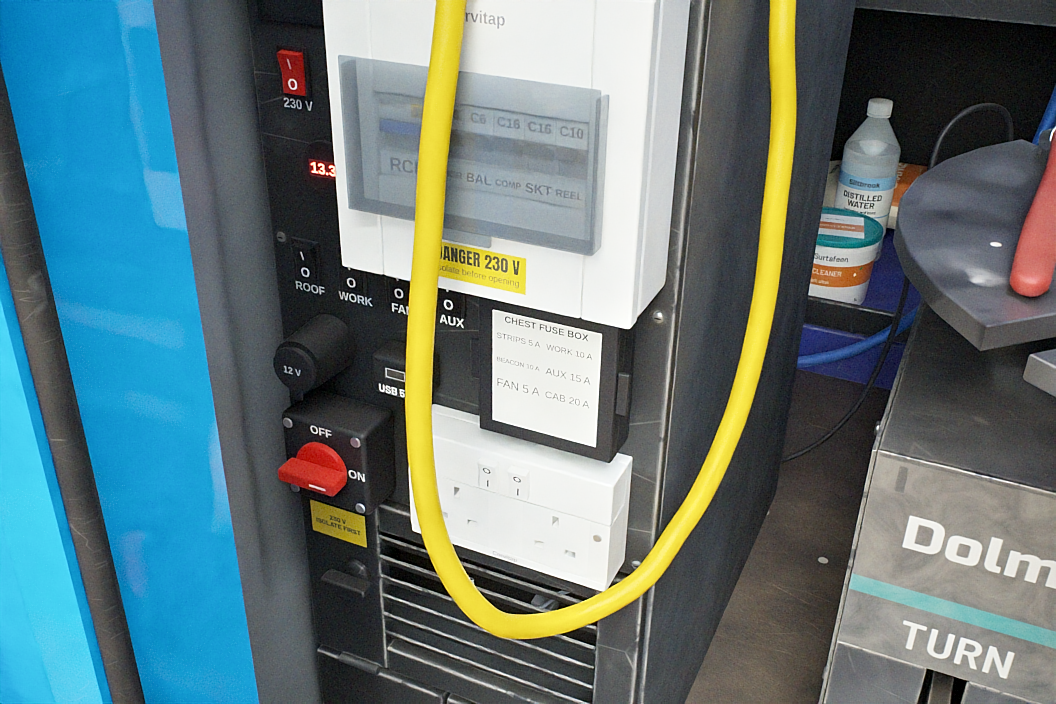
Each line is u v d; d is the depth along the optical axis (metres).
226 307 0.721
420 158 0.531
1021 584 0.720
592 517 0.669
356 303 0.722
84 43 0.399
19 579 0.475
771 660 1.027
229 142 0.704
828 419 1.407
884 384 1.475
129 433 0.469
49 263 0.407
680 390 0.676
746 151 0.698
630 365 0.642
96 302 0.434
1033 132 1.828
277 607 0.865
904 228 0.751
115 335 0.447
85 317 0.430
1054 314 0.639
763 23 0.661
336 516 0.822
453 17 0.504
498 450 0.683
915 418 0.757
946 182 0.836
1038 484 0.689
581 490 0.663
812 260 1.102
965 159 0.885
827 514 1.228
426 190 0.535
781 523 1.213
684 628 0.886
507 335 0.638
